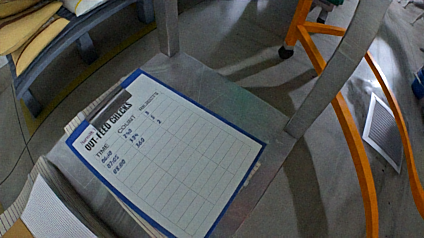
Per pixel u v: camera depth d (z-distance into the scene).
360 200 0.638
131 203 0.318
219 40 0.984
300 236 0.580
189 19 1.060
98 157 0.349
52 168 0.339
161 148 0.367
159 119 0.395
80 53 0.835
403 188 0.648
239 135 0.390
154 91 0.427
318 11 1.256
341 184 0.670
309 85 0.885
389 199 0.630
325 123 0.793
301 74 0.914
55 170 0.354
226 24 1.055
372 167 0.706
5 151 0.599
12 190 0.522
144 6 0.924
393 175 0.687
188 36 0.986
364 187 0.469
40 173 0.310
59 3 0.532
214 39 0.986
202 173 0.351
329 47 1.047
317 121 0.795
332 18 1.238
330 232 0.583
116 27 1.009
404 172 0.692
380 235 0.547
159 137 0.377
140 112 0.400
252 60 0.931
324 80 0.317
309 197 0.645
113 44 0.939
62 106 0.751
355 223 0.594
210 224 0.311
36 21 0.477
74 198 0.322
